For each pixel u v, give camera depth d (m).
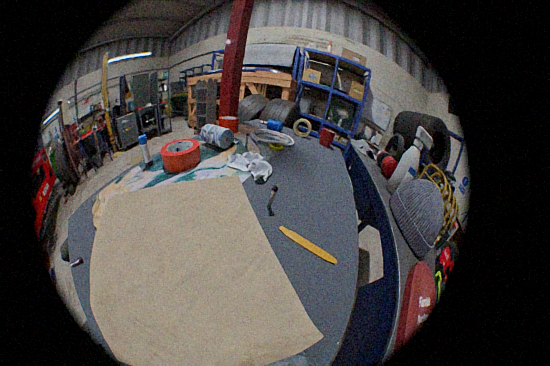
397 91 0.887
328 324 0.085
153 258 0.136
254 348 0.064
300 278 0.148
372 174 0.301
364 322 0.084
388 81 0.923
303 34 1.337
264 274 0.152
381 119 1.562
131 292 0.082
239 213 0.229
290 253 0.180
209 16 1.543
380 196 0.210
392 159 0.274
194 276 0.135
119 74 1.756
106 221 0.144
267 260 0.168
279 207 0.254
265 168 0.325
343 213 0.258
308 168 0.398
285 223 0.225
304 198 0.283
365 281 0.680
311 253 0.181
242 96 2.002
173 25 1.576
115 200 0.188
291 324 0.094
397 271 0.071
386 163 0.300
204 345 0.062
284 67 1.808
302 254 0.180
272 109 1.119
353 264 0.159
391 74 0.744
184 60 3.019
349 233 0.214
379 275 0.680
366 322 0.079
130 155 1.842
